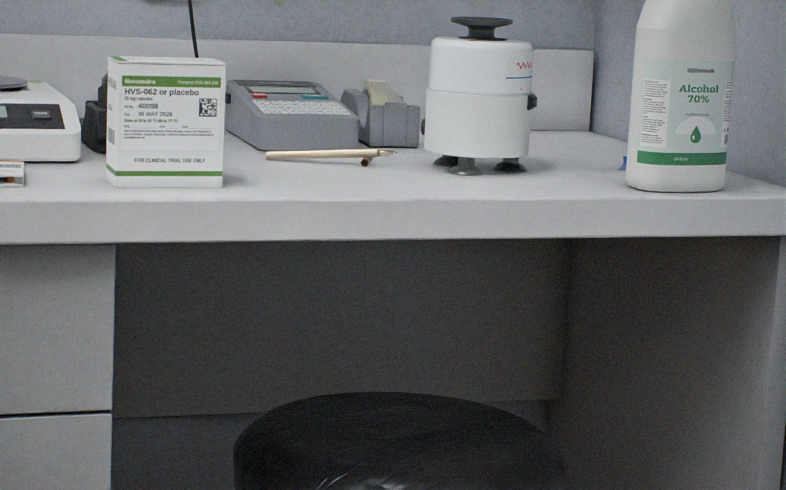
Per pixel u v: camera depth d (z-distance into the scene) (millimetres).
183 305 1965
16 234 1388
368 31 2025
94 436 1466
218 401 1999
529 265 2095
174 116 1473
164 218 1425
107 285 1445
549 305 2114
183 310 1966
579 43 2114
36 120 1604
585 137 2037
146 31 1942
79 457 1465
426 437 1753
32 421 1446
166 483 2048
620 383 1981
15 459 1447
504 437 1772
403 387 2071
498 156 1652
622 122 2046
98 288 1443
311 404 1863
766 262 1671
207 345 1983
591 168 1752
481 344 2094
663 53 1572
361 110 1886
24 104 1627
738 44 1786
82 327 1445
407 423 1796
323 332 2025
